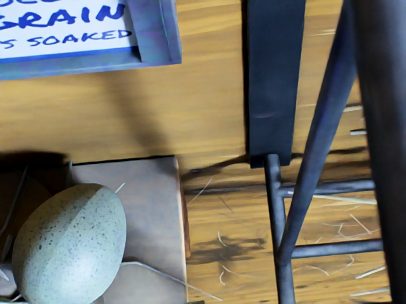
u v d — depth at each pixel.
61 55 0.369
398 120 0.157
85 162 0.605
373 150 0.160
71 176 0.598
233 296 0.991
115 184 0.597
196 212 0.718
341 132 0.591
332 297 1.032
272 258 0.860
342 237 0.813
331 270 0.919
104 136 0.568
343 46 0.207
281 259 0.547
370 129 0.161
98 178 0.599
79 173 0.601
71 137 0.566
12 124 0.542
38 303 0.529
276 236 0.581
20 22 0.344
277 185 0.593
